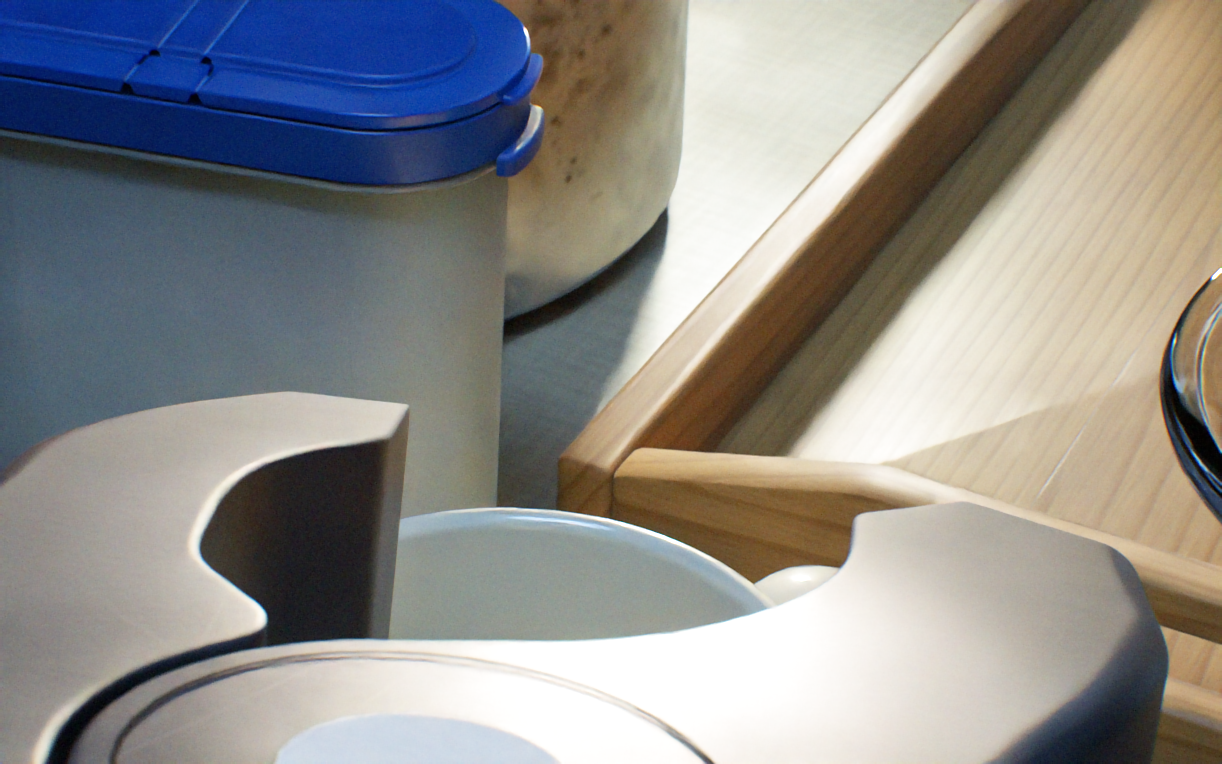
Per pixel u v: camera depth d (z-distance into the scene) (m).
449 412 0.484
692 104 0.702
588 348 0.617
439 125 0.448
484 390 0.489
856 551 0.229
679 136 0.648
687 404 0.553
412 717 0.187
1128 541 0.493
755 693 0.197
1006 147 0.670
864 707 0.197
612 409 0.543
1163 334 0.610
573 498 0.534
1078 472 0.570
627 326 0.624
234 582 0.230
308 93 0.449
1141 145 0.672
